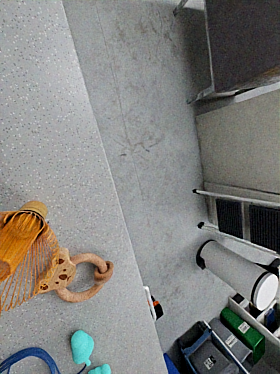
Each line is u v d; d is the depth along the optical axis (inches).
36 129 6.98
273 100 35.03
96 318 9.64
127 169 47.44
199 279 69.80
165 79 48.66
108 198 8.88
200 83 54.69
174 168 55.05
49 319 8.42
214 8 36.23
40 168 7.25
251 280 48.94
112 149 44.59
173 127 52.44
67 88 7.27
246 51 33.44
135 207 50.51
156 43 45.76
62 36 6.91
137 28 42.83
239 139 44.45
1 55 6.15
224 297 80.67
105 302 9.76
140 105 46.34
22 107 6.66
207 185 61.00
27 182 7.11
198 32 51.40
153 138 49.77
